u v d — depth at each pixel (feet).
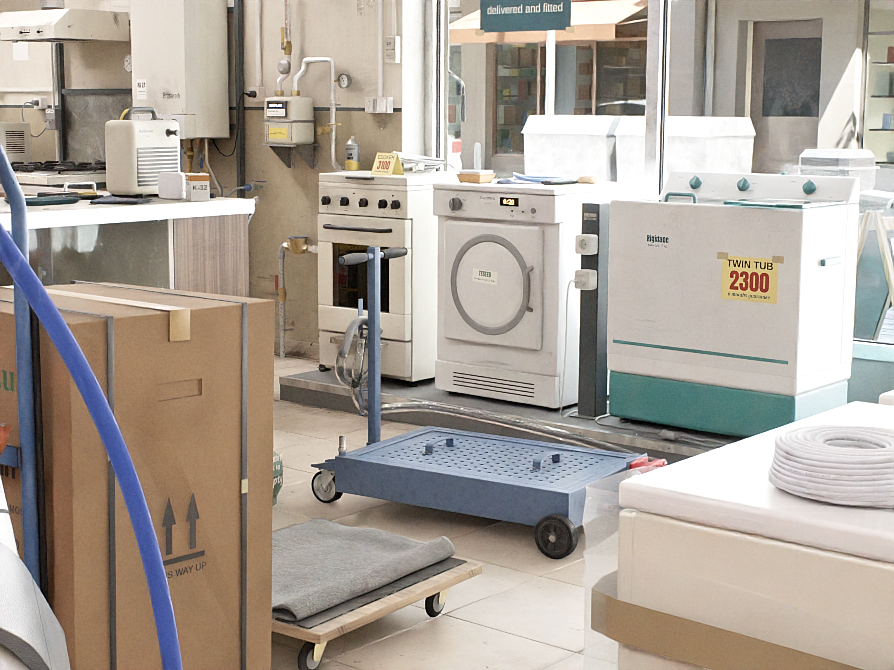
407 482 14.607
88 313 9.030
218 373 9.642
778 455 5.183
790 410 16.440
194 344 9.467
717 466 5.569
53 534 9.021
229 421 9.761
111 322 8.934
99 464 9.000
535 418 18.214
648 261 17.367
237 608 9.999
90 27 25.441
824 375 16.874
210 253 15.492
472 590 12.779
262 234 24.696
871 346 18.619
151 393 9.234
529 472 14.489
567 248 18.341
